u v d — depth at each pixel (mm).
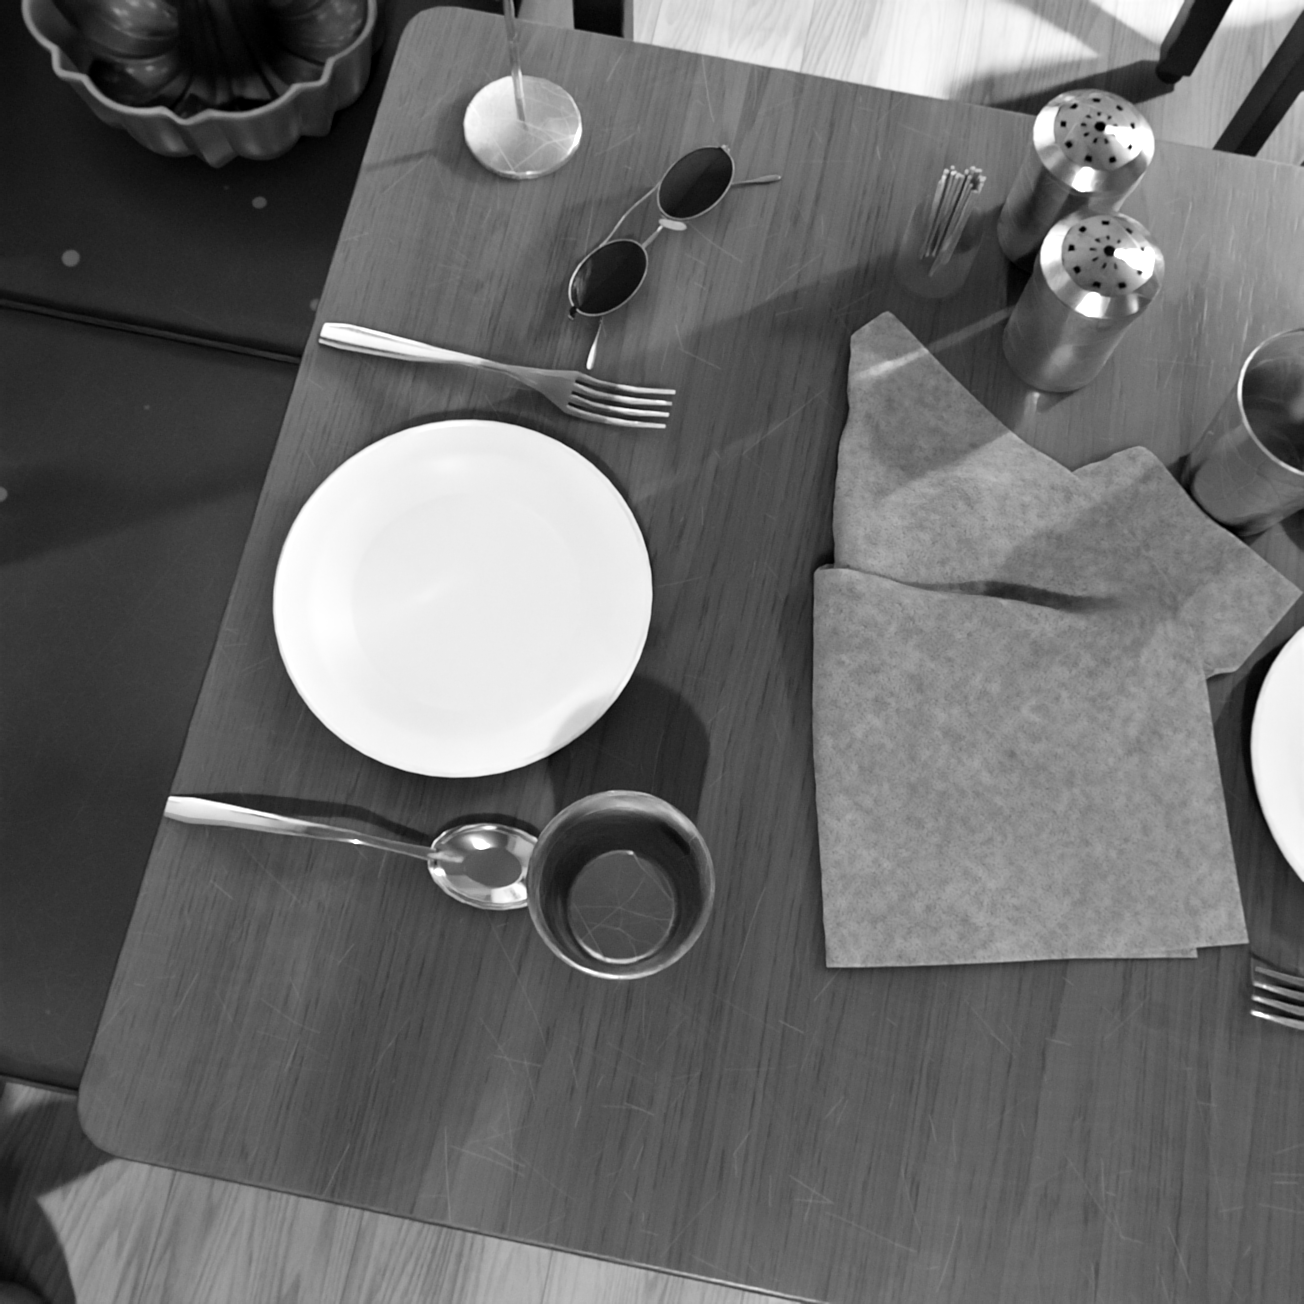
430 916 644
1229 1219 619
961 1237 613
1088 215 656
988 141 766
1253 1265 614
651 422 715
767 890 652
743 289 737
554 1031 632
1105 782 667
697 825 659
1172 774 669
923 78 1662
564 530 689
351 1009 632
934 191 757
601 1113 623
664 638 684
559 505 690
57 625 986
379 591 680
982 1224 615
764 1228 612
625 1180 616
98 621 986
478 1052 629
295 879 647
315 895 645
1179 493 702
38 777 956
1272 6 1705
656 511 702
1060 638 662
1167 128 1653
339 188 1077
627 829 615
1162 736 673
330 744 665
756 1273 607
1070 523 697
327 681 657
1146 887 653
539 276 736
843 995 640
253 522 694
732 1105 626
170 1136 615
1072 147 663
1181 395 728
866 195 755
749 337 730
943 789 663
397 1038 629
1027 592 688
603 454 709
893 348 725
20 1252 1287
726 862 655
